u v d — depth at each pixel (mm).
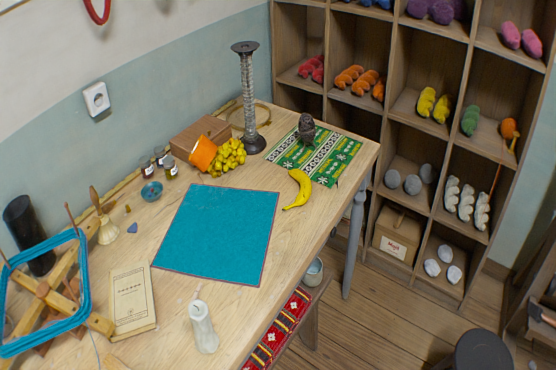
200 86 1350
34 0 673
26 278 702
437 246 1826
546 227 1407
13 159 753
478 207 1415
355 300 1730
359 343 1552
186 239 936
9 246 793
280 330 1101
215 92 1441
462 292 1589
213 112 1462
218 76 1426
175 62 1196
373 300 1722
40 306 655
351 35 1609
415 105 1455
